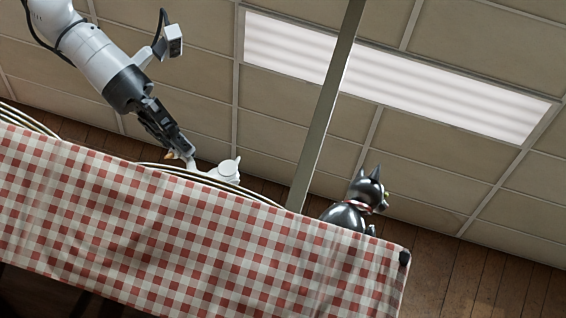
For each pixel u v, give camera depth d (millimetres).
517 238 6528
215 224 1203
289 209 4006
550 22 4110
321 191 6803
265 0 4658
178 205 1208
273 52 5088
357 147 5923
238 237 1200
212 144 6596
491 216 6304
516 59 4468
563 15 4039
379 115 5425
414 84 4951
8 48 6125
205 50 5327
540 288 6778
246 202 1212
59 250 1187
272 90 5545
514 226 6345
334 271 1194
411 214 6695
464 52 4550
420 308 6722
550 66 4434
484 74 4680
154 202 1208
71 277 1179
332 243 1203
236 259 1192
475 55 4545
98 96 6413
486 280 6781
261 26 4872
